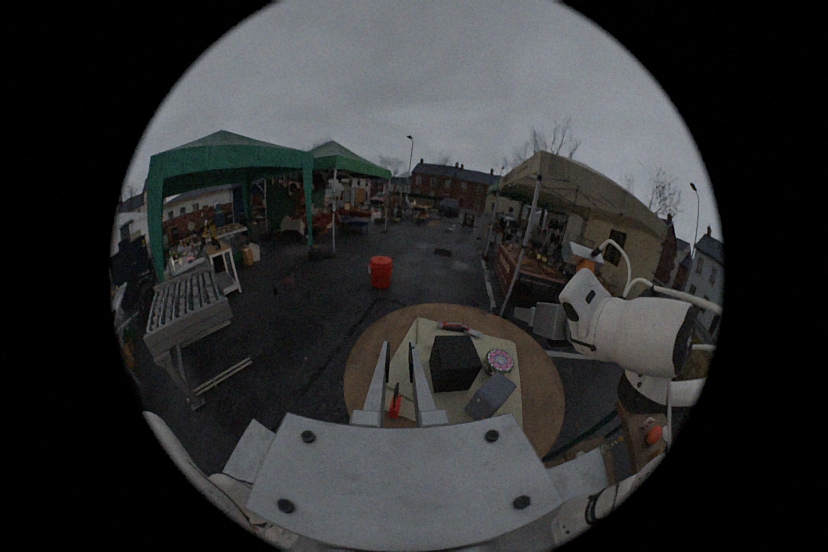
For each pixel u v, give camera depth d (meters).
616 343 0.111
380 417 0.076
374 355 0.478
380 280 2.761
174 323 0.436
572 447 0.432
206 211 5.095
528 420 0.303
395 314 0.668
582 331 0.166
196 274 0.995
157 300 0.435
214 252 1.503
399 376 0.422
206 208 5.040
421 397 0.095
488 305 2.742
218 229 2.458
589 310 0.164
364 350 0.489
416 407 0.099
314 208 4.809
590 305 0.165
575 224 4.407
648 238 1.498
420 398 0.094
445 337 0.431
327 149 3.947
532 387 0.396
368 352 0.485
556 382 0.400
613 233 2.589
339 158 3.189
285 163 2.220
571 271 2.088
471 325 0.654
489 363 0.436
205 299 0.770
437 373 0.378
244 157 1.465
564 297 0.184
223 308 0.860
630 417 0.204
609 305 0.141
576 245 0.216
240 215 5.800
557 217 5.484
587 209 3.657
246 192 3.526
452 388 0.384
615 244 0.163
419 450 0.050
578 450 0.397
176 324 0.453
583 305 0.168
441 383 0.368
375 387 0.101
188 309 0.595
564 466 0.220
